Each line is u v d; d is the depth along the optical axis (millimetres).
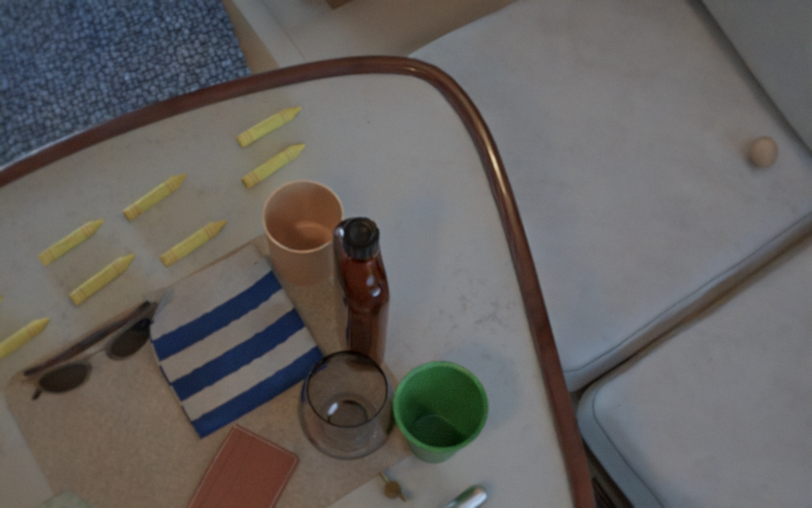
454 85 1235
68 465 1028
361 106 1230
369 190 1183
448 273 1145
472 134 1215
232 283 1118
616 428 1378
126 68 2078
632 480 1375
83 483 1021
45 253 1114
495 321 1124
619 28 1642
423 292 1134
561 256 1469
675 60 1626
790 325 1441
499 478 1051
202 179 1179
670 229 1494
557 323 1430
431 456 997
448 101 1239
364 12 2173
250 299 1111
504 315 1127
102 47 2096
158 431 1049
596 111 1572
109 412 1054
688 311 1505
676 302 1474
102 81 2059
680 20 1661
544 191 1513
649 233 1491
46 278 1117
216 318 1100
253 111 1220
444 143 1214
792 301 1460
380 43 2140
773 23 1481
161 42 2103
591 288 1449
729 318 1450
